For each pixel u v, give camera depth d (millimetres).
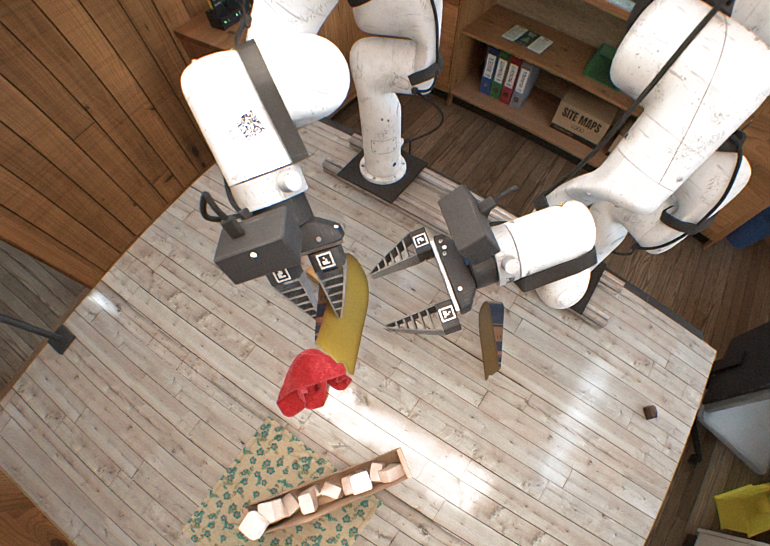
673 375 767
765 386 928
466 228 300
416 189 854
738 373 1097
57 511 598
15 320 569
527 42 1687
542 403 729
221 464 653
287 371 711
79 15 974
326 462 669
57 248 1309
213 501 633
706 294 1909
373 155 737
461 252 308
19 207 1111
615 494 687
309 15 300
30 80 961
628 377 758
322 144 879
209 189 821
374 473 628
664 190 303
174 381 689
